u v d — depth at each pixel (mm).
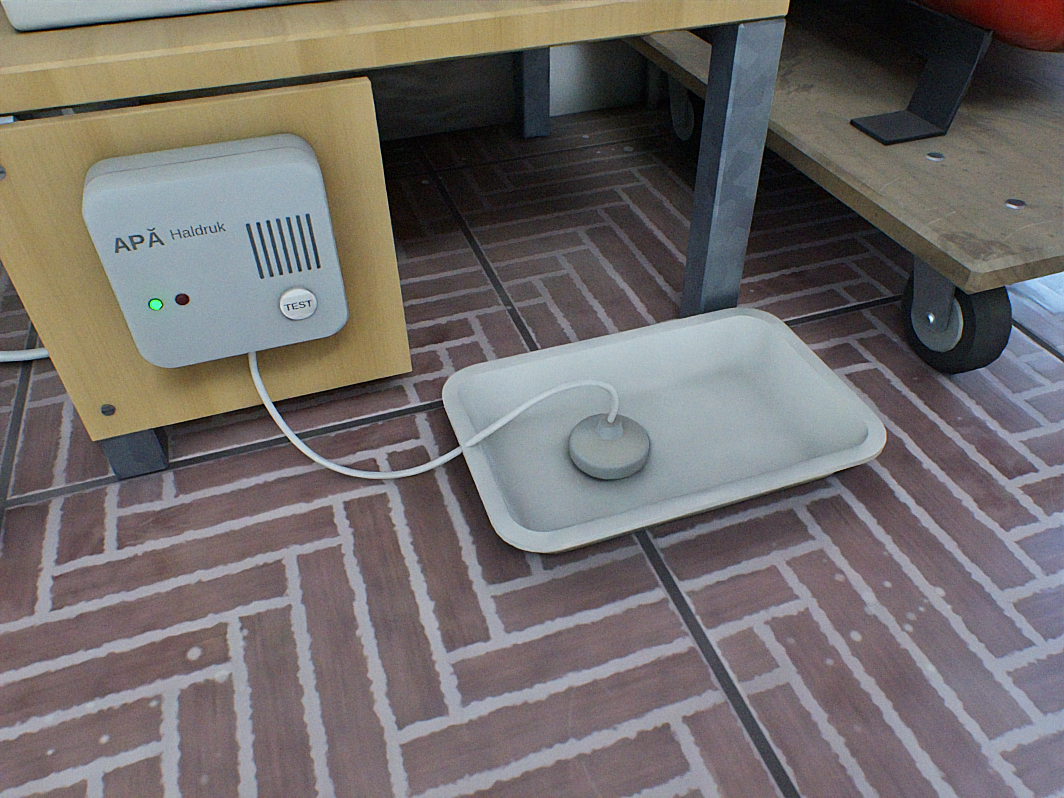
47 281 402
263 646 410
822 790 353
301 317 420
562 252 696
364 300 468
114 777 361
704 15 439
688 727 375
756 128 494
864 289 647
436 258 691
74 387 442
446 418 538
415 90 852
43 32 387
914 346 574
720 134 495
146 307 391
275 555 454
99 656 407
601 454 479
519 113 866
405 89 848
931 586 433
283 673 399
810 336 601
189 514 477
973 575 438
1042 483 488
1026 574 438
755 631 413
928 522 466
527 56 818
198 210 371
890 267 672
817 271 668
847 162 531
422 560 450
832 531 462
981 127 571
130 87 369
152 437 487
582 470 486
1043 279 655
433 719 380
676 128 828
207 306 401
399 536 463
